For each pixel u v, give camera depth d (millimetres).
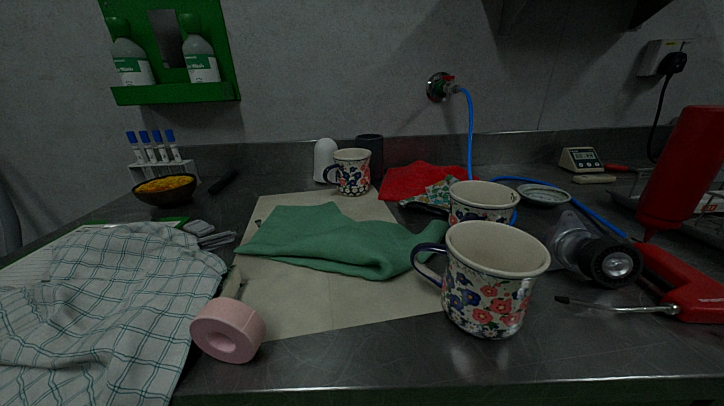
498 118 760
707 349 255
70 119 750
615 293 323
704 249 392
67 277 335
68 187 841
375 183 696
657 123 771
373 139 654
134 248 373
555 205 519
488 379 238
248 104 737
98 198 859
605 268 320
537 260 256
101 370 252
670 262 337
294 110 745
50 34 660
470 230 306
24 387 244
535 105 745
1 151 788
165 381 241
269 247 401
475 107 746
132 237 374
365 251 360
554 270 364
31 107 735
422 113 752
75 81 707
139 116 748
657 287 328
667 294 294
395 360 258
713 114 312
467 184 421
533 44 680
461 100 738
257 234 482
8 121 751
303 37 668
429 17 652
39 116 746
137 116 748
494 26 662
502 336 260
